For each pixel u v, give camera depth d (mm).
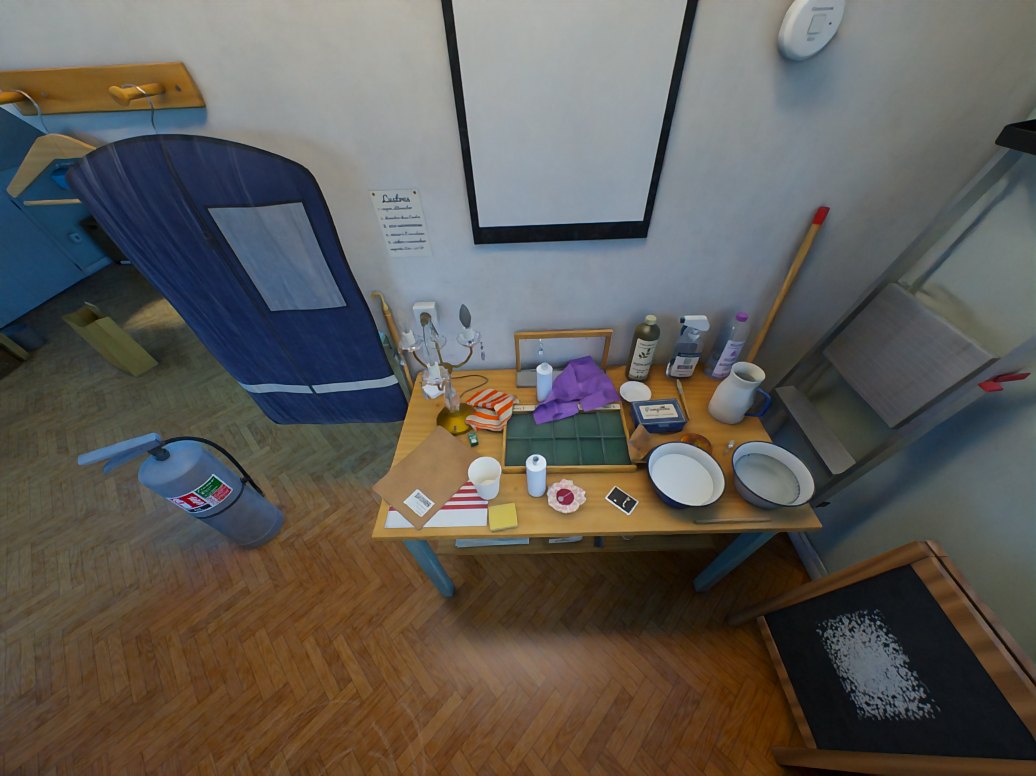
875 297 1056
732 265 1098
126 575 1634
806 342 1321
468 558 1633
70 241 3557
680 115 827
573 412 1198
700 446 1102
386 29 722
